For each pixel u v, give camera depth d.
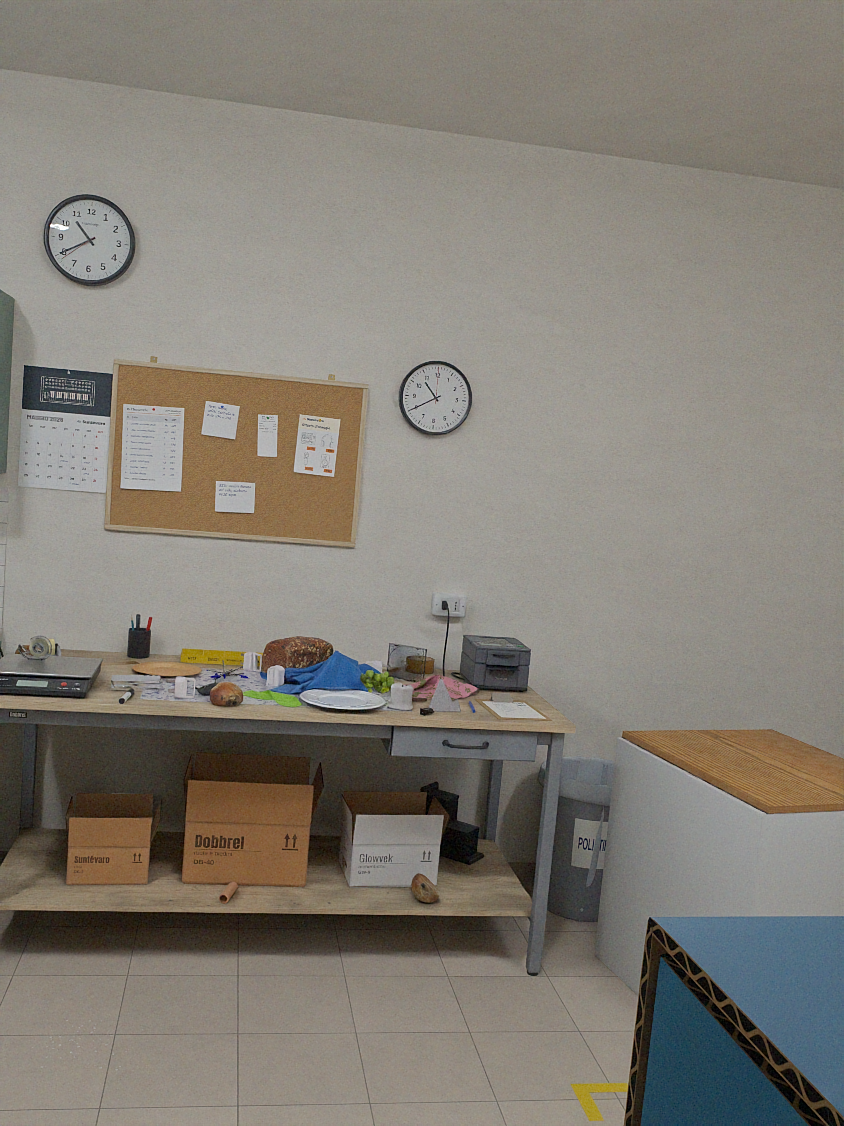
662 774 3.304
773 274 4.114
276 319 3.825
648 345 4.064
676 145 3.767
